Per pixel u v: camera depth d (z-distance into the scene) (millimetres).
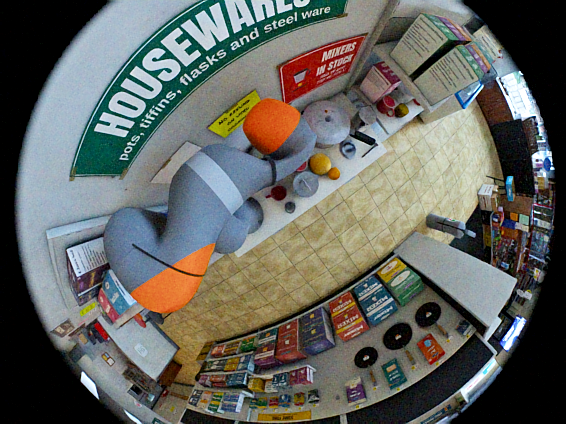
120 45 65
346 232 1840
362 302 1451
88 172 192
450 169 1631
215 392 1007
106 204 333
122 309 352
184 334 2274
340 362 1069
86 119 111
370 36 368
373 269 1819
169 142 398
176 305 196
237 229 614
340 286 1926
